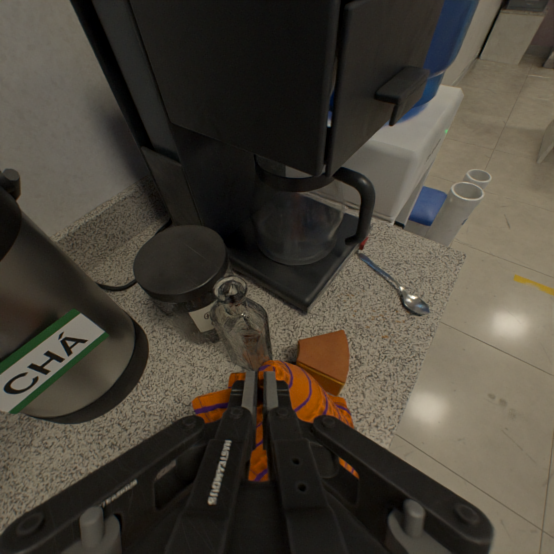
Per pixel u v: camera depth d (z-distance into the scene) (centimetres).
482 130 234.6
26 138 31.1
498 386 115.3
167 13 17.8
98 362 25.9
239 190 38.5
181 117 24.0
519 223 169.3
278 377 16.2
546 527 89.7
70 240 38.4
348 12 13.0
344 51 14.2
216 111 21.0
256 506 7.4
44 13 28.0
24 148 31.4
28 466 28.0
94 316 24.8
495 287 143.5
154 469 8.7
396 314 36.1
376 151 46.2
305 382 18.6
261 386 14.3
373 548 6.5
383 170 47.7
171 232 29.4
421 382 117.6
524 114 247.3
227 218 39.3
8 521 25.5
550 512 91.7
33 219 35.1
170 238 28.9
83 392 26.1
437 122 49.0
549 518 90.9
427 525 7.4
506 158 209.5
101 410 29.5
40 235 20.7
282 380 15.1
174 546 5.6
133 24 20.2
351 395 30.5
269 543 6.5
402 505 7.9
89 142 36.4
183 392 31.5
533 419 107.7
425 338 34.0
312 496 7.1
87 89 33.7
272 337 35.0
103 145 38.0
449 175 200.4
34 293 19.0
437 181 197.0
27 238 18.9
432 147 51.5
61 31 29.6
